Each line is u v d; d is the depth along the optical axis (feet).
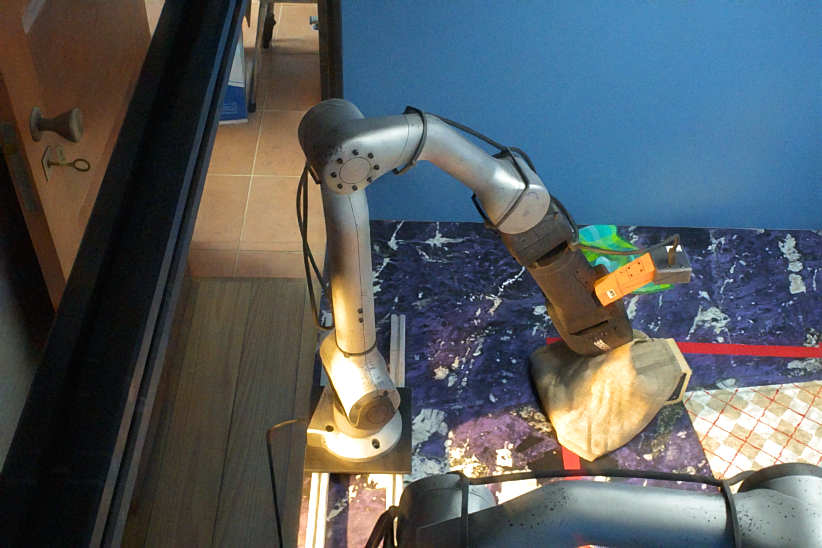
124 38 6.595
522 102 4.742
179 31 1.469
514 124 4.832
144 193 1.238
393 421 4.179
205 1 1.532
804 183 5.075
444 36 4.495
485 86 4.681
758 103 4.736
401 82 4.668
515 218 3.533
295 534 7.212
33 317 6.497
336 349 3.912
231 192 9.858
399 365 4.489
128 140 1.276
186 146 1.270
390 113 4.792
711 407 4.430
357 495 4.085
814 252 5.175
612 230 5.184
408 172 5.044
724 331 4.771
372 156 3.056
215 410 7.974
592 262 4.975
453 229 5.235
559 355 4.538
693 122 4.816
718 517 2.052
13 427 6.187
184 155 1.257
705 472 4.203
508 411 4.404
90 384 1.025
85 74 5.827
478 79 4.654
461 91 4.701
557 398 4.327
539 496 2.052
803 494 2.067
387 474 4.084
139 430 1.041
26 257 6.353
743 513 2.058
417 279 4.969
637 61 4.580
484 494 2.223
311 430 4.092
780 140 4.887
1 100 4.745
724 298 4.925
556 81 4.658
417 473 4.166
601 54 4.555
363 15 4.424
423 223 5.263
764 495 2.083
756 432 4.339
